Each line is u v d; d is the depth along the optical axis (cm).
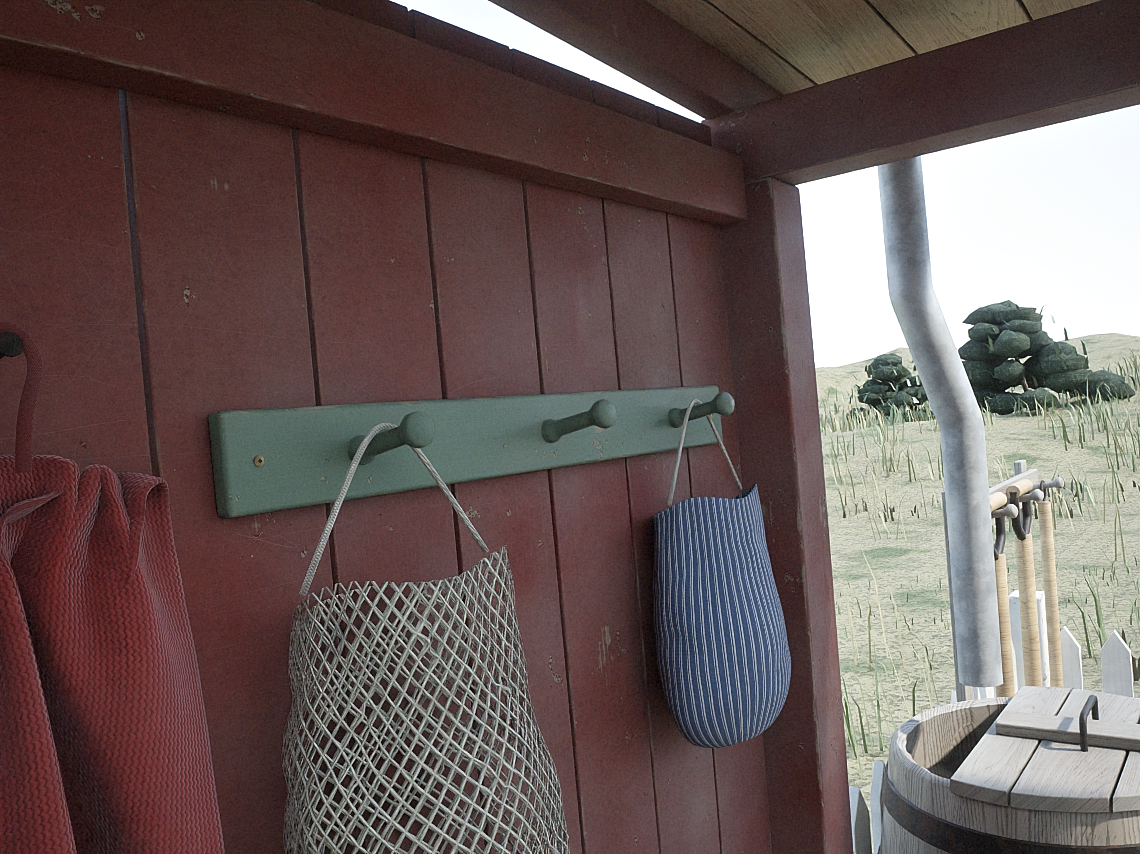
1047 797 109.1
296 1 62.4
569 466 89.6
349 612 68.0
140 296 57.1
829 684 117.7
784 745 117.0
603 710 91.6
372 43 67.6
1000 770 117.8
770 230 113.4
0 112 50.7
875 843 145.7
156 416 57.1
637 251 101.5
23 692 45.3
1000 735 129.7
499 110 78.5
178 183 59.1
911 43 113.5
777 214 113.7
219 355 60.8
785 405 113.8
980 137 103.2
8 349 44.4
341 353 68.9
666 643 92.1
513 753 63.7
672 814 100.4
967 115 98.6
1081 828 108.1
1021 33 94.7
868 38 111.9
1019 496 182.4
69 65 51.8
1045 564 203.0
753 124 114.3
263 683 61.9
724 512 94.4
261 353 63.4
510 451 80.2
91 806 49.3
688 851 102.5
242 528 61.4
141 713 49.8
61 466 50.2
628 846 93.6
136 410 56.1
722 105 113.8
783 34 110.1
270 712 62.2
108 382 54.8
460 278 79.3
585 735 89.1
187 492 58.4
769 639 94.7
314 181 67.8
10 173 51.0
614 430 92.8
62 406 52.6
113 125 55.9
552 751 85.1
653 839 97.2
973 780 115.7
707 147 107.3
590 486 92.1
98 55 51.4
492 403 78.8
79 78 53.7
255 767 61.0
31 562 48.5
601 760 90.9
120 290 55.7
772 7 103.4
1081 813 108.3
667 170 99.9
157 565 55.6
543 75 90.1
